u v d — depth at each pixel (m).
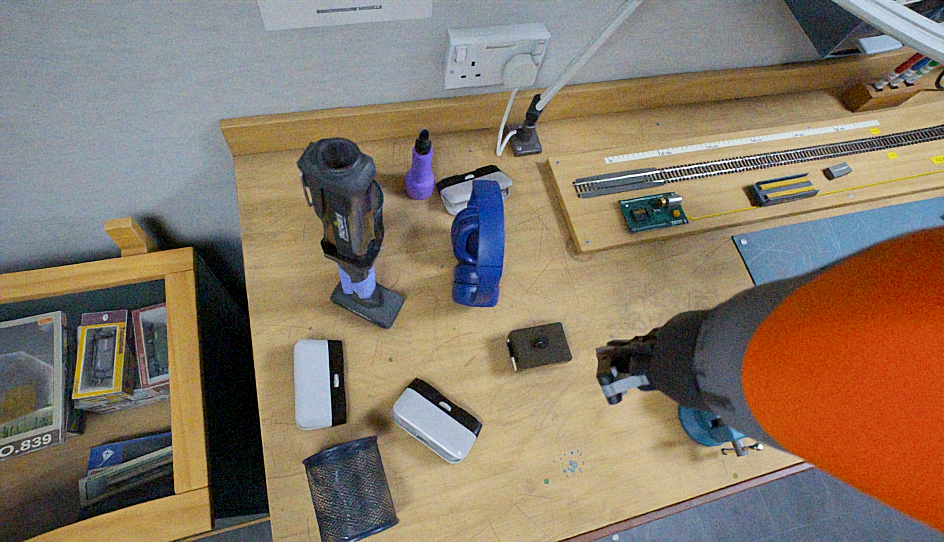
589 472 0.689
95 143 0.729
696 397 0.352
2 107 0.651
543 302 0.780
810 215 0.926
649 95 0.934
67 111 0.670
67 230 0.892
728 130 0.981
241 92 0.713
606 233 0.825
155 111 0.704
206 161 0.823
